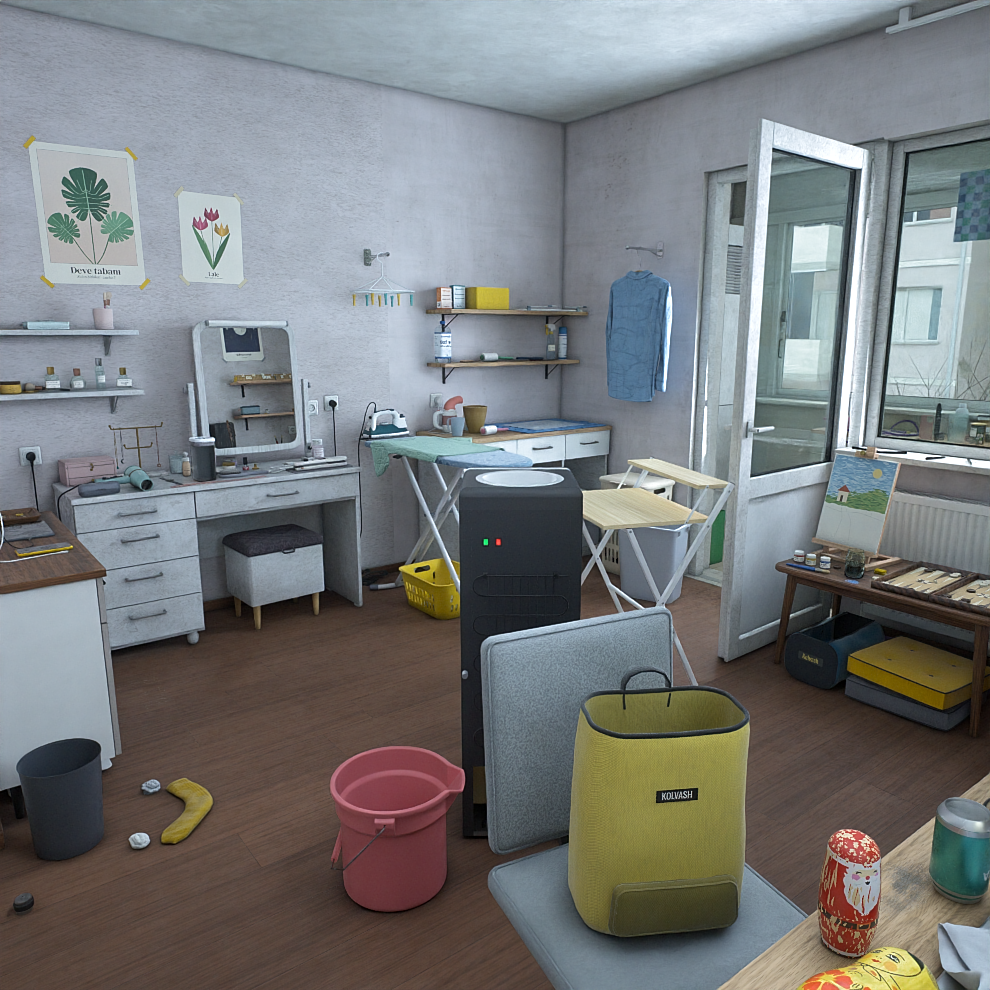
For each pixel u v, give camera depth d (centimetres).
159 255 376.0
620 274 488.7
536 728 149.6
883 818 240.1
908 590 300.8
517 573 213.0
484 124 473.3
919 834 112.2
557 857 150.9
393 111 436.4
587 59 389.4
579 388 530.6
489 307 468.5
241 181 393.3
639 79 420.1
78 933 194.0
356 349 446.5
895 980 74.7
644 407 486.9
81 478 355.2
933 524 346.5
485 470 235.2
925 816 241.1
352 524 417.3
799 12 332.0
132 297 371.8
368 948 189.4
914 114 342.5
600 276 502.3
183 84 370.1
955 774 264.0
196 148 378.1
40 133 339.3
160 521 350.7
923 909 97.6
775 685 330.5
